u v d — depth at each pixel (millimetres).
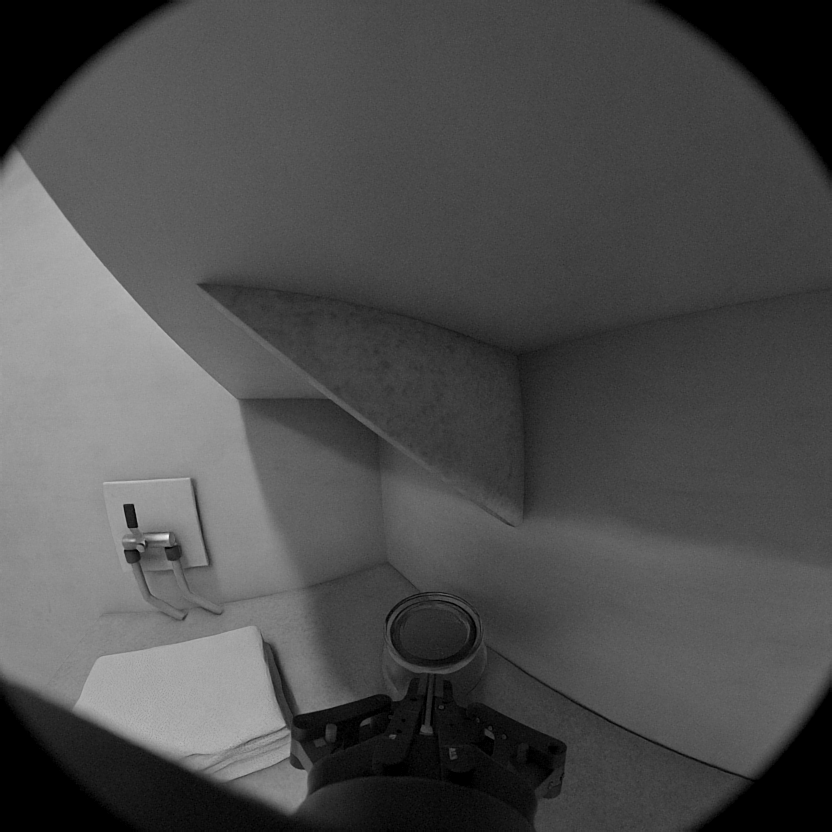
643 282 68
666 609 83
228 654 141
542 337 157
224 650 144
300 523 392
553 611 167
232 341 125
